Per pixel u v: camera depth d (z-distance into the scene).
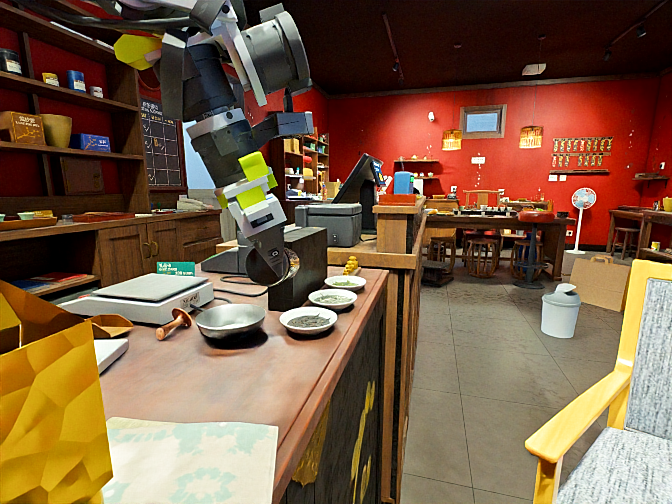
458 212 4.207
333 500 0.490
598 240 5.774
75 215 1.838
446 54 4.469
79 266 1.858
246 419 0.337
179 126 2.796
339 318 0.594
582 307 3.142
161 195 2.620
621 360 0.971
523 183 5.911
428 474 1.323
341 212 1.016
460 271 4.462
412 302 1.330
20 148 1.552
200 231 2.598
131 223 1.972
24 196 1.760
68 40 1.781
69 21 0.289
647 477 0.780
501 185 6.007
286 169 4.646
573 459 1.396
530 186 5.891
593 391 0.855
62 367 0.130
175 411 0.349
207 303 0.670
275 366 0.436
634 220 5.503
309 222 1.049
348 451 0.576
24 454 0.119
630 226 5.617
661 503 0.714
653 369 0.935
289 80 0.335
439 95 6.000
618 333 2.588
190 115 0.318
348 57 4.574
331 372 0.422
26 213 1.578
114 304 0.566
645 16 3.424
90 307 0.582
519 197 5.967
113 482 0.250
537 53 4.435
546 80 5.511
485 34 3.879
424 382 1.943
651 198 5.238
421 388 1.885
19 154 1.730
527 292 3.584
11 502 0.116
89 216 1.810
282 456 0.291
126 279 1.971
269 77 0.322
